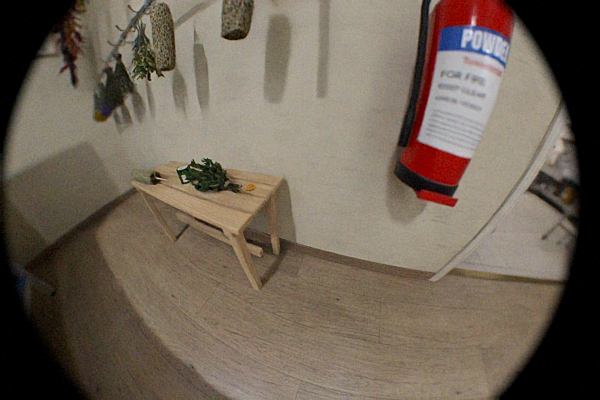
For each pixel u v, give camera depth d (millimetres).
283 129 431
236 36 208
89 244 621
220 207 365
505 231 668
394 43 204
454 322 343
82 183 708
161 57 251
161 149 739
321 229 612
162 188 451
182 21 285
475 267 517
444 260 454
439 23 96
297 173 503
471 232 344
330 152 420
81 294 350
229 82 392
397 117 297
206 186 407
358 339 396
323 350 378
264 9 235
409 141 237
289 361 352
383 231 501
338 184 469
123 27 312
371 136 351
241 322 461
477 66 87
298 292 575
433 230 412
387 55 226
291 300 546
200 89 435
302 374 314
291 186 543
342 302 527
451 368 213
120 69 329
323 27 235
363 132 353
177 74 421
